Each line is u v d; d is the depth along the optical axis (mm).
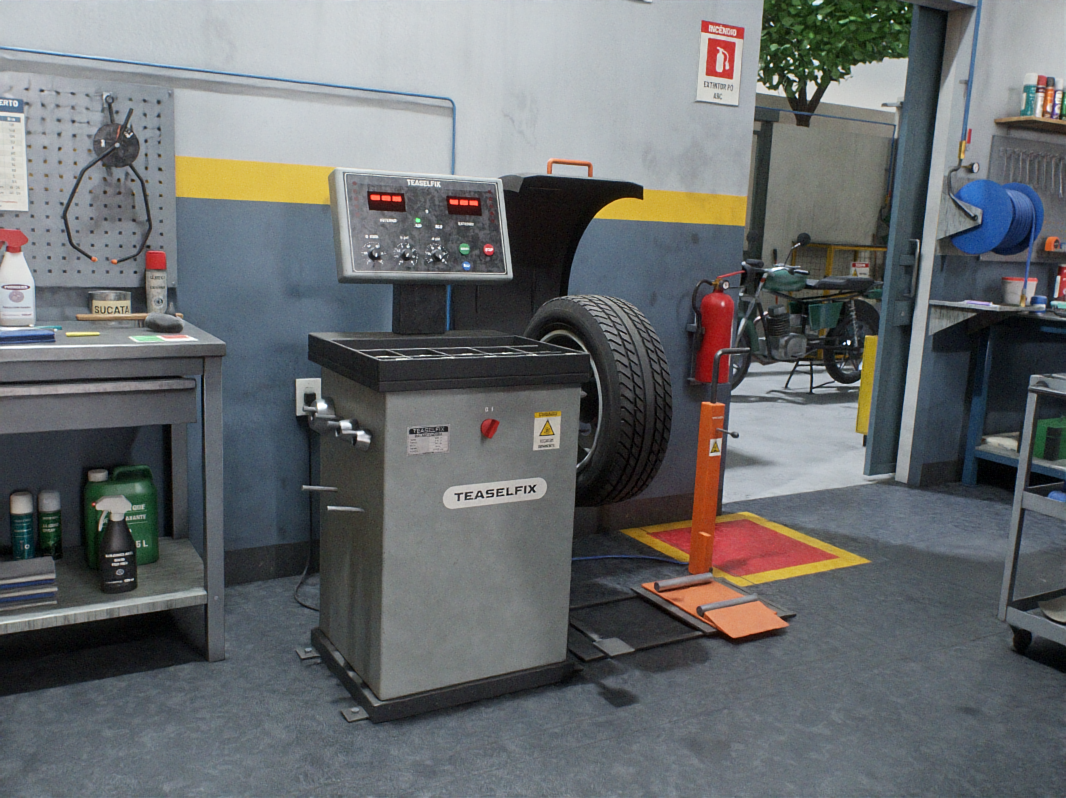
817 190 10029
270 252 3093
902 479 5001
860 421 5788
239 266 3052
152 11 2805
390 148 3230
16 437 2822
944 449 4963
